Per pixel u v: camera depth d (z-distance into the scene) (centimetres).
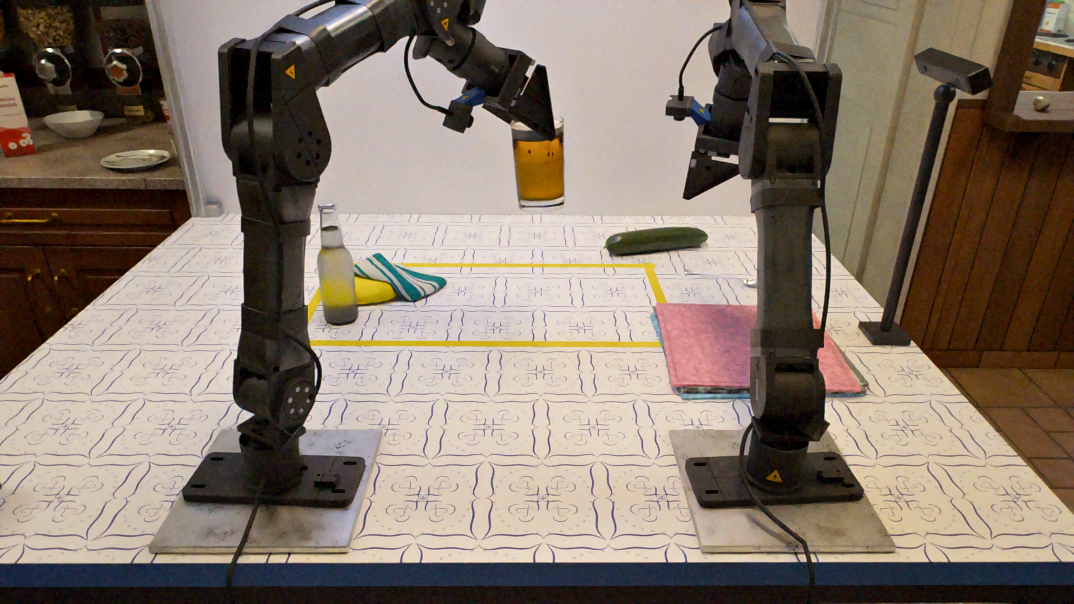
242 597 78.9
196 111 156.1
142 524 79.9
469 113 95.3
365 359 110.8
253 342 76.9
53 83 203.2
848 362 109.2
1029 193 247.7
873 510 81.7
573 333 118.6
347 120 157.3
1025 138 235.7
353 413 98.5
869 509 81.8
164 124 226.0
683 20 149.1
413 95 155.1
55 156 193.8
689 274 139.5
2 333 200.1
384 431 95.1
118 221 185.5
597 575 76.7
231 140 71.9
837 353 110.7
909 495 85.3
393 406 100.0
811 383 79.2
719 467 86.3
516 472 88.2
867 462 90.6
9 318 198.1
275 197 71.4
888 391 104.6
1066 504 212.6
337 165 161.7
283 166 70.0
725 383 103.1
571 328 120.1
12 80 186.6
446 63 92.0
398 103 155.8
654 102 156.4
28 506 82.1
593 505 83.3
